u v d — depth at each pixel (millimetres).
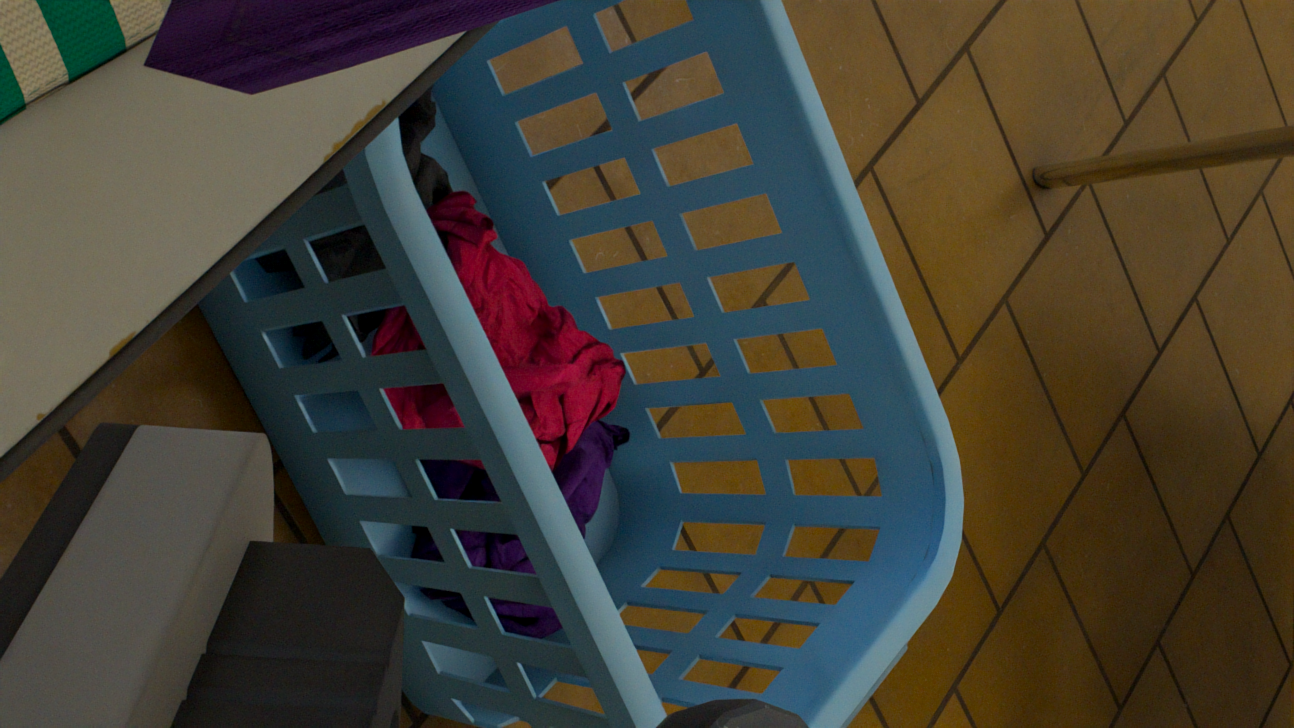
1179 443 2708
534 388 1684
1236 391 2817
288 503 1726
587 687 1948
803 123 1779
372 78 549
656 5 2067
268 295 1717
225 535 110
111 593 101
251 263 1707
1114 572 2583
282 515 1721
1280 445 2892
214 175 514
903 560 1876
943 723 2324
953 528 1883
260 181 523
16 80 475
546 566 1555
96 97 493
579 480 1786
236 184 518
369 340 1786
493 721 1798
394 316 1703
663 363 2044
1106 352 2599
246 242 520
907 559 1875
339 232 1702
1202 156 2412
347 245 1698
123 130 497
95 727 91
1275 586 2860
